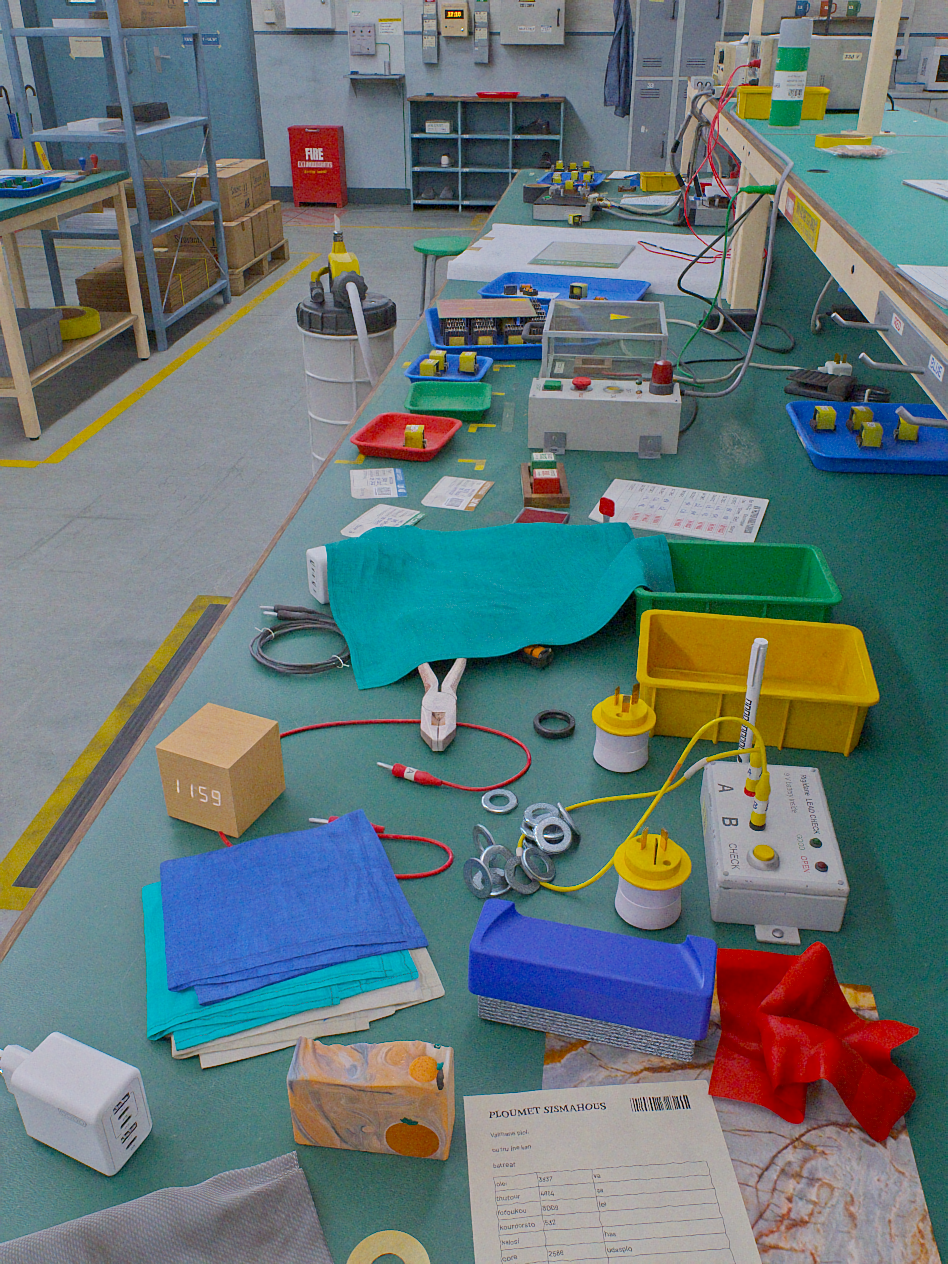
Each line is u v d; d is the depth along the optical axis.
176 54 8.300
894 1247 0.563
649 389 1.580
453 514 1.389
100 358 4.708
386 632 1.110
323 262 6.531
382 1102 0.587
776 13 7.588
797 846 0.773
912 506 1.414
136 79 8.422
